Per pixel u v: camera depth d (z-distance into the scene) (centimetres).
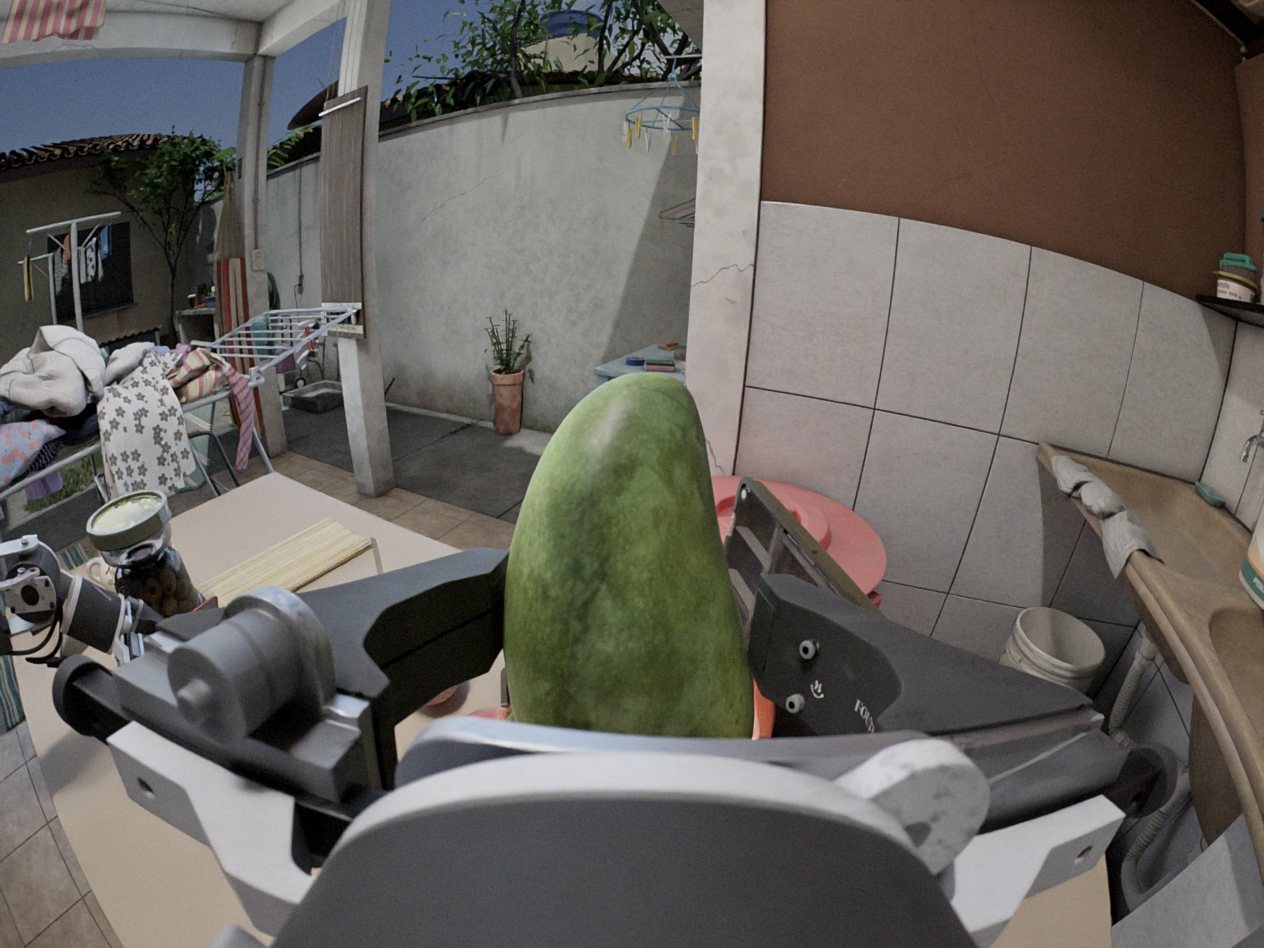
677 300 277.4
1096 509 64.7
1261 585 36.5
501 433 332.4
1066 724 5.3
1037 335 93.3
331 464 277.2
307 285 393.6
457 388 359.4
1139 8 46.8
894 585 127.7
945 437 110.5
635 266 279.7
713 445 134.5
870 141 95.2
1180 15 39.8
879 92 89.7
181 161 341.9
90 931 33.6
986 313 97.2
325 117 175.0
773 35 93.1
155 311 461.5
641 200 264.7
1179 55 46.5
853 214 102.4
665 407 12.0
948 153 88.8
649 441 11.4
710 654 11.6
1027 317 93.1
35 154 219.1
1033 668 89.9
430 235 325.3
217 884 21.4
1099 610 103.2
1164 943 15.3
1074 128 72.2
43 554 24.1
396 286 351.9
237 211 224.2
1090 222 78.9
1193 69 45.8
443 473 274.0
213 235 442.4
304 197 363.3
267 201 385.4
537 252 299.5
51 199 273.3
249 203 222.2
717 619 12.0
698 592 11.6
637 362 172.7
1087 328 86.9
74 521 182.2
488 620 11.4
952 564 119.1
